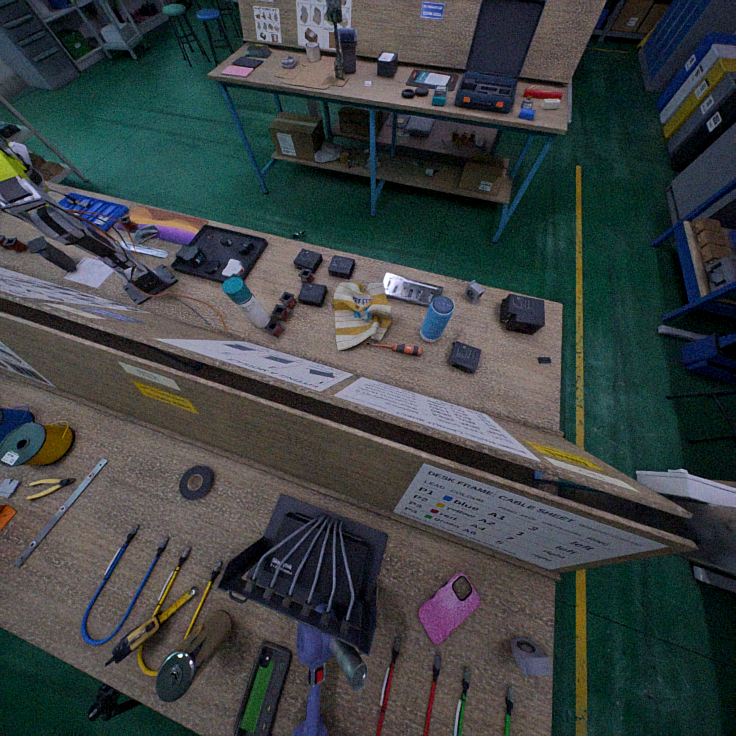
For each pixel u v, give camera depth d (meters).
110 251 0.768
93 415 0.745
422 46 1.562
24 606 0.572
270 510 0.644
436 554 0.606
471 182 2.046
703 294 1.579
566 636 1.134
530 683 0.518
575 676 1.084
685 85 2.612
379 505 0.616
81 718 1.044
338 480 0.583
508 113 1.401
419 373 0.791
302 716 0.502
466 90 1.471
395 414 0.454
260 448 0.592
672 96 2.796
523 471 0.677
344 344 0.811
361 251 2.070
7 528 0.633
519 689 0.515
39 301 0.563
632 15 3.443
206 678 0.524
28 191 0.552
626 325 1.775
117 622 0.560
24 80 3.190
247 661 0.534
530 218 2.213
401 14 1.506
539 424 0.726
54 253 0.909
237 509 0.646
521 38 1.328
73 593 0.581
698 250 1.724
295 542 0.575
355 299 0.838
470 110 1.416
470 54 1.418
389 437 0.714
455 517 0.528
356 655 0.421
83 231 0.650
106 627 0.557
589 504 0.586
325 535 0.580
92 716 0.671
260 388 0.774
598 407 1.545
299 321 0.870
